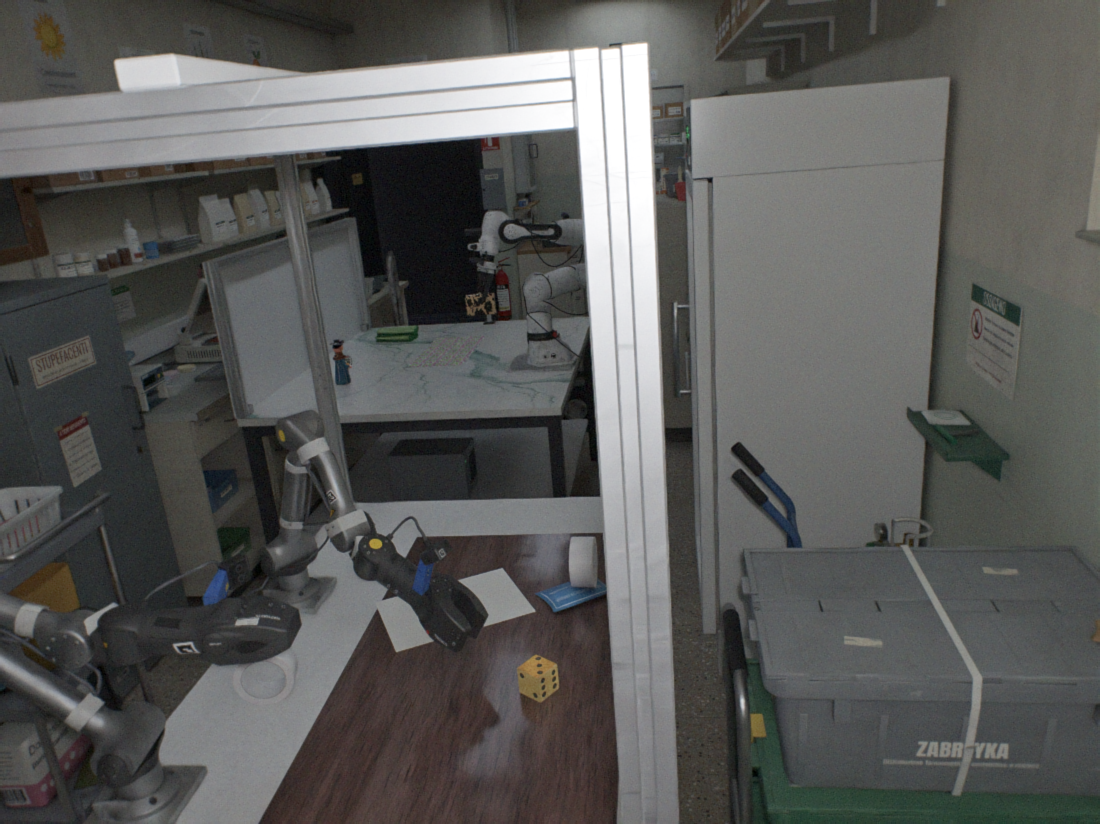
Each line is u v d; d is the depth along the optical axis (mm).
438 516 2247
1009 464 1915
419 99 456
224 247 4281
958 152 2168
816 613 1420
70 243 3427
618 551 522
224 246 4279
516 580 1891
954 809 1306
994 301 1954
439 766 1349
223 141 466
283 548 1813
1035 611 1375
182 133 476
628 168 447
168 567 3310
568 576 1889
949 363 2296
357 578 1960
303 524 1780
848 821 1330
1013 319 1851
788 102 2209
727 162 2276
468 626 1501
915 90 2163
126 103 465
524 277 6976
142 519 3159
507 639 1673
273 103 456
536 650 1629
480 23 6190
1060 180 1622
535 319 3652
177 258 3741
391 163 7786
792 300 2375
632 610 545
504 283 6688
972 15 2039
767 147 2251
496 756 1360
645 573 527
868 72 3056
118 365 3053
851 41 3302
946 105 2166
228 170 4172
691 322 2992
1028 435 1808
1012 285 1863
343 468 2308
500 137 6437
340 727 1459
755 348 2432
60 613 1223
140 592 3131
